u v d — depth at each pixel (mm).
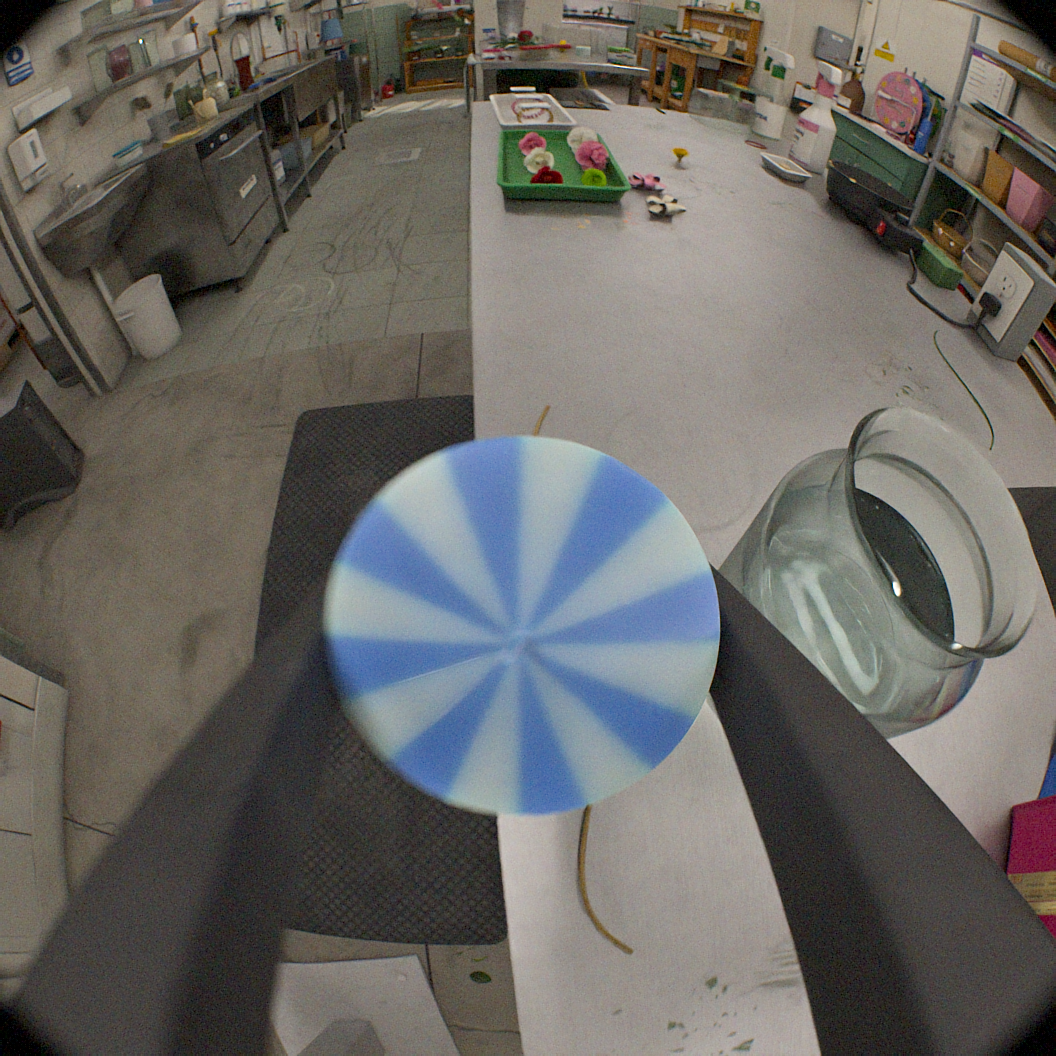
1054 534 350
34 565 1225
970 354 428
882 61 1514
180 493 1381
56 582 1200
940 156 1277
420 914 851
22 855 596
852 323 420
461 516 80
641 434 329
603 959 177
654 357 369
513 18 1935
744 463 320
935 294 497
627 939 182
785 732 59
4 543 1263
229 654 1136
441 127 3255
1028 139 727
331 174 2726
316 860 896
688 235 483
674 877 198
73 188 970
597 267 433
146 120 1331
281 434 1494
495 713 81
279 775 56
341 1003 707
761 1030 145
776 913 183
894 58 1401
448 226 2177
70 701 1011
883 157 1593
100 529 1309
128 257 1558
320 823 941
